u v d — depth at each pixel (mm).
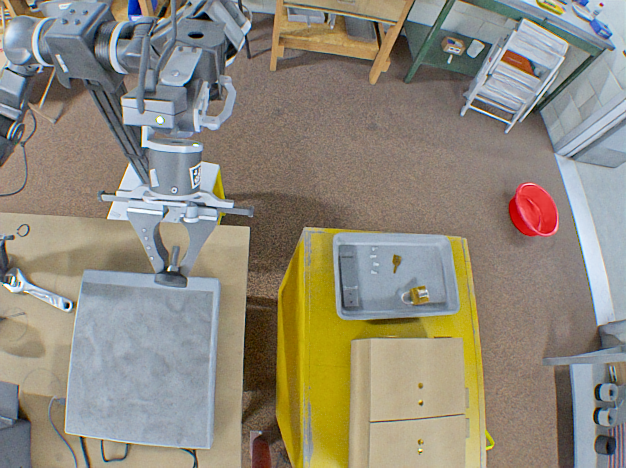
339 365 671
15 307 600
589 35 1608
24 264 637
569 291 1905
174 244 721
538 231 2013
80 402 517
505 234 1960
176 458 566
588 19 1658
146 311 603
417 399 547
